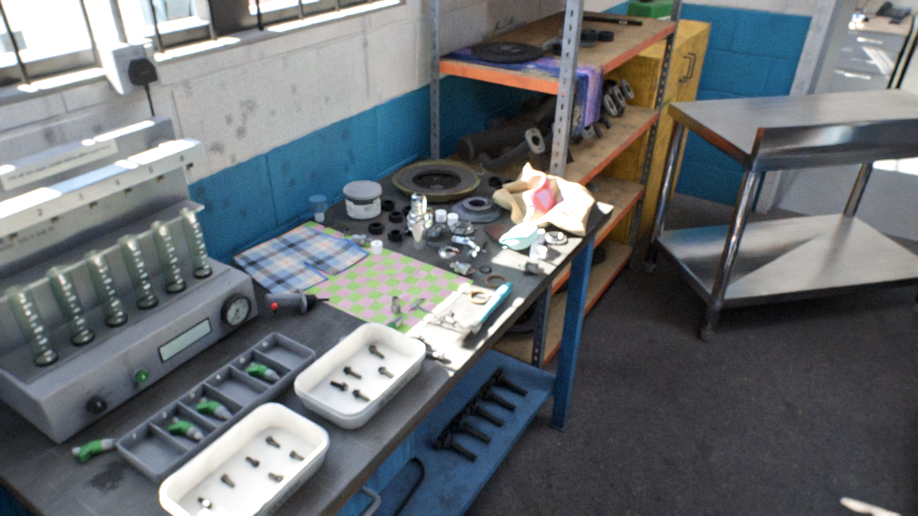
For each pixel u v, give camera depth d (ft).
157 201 4.181
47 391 3.418
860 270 9.330
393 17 6.217
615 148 7.955
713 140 8.167
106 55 3.907
